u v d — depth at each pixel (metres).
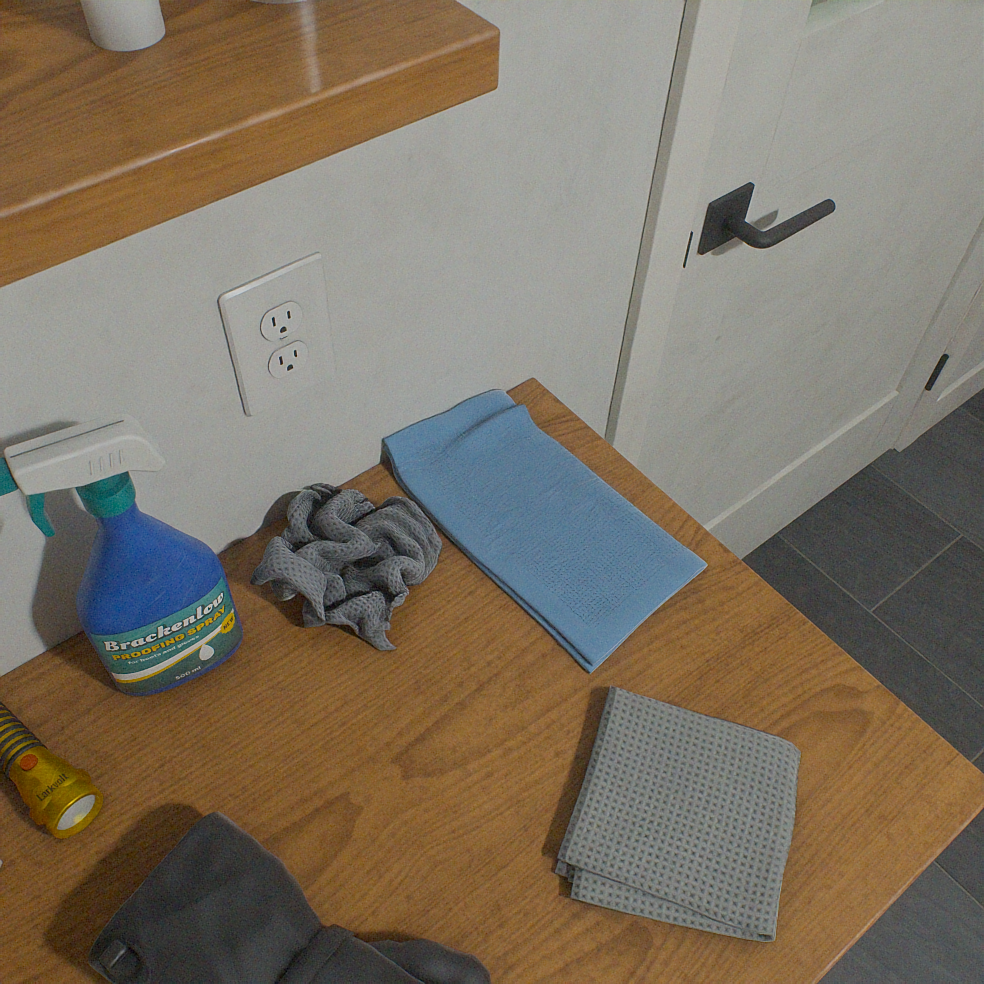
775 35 0.899
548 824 0.720
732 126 0.949
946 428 2.212
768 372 1.440
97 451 0.585
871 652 1.849
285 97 0.394
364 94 0.410
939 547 2.005
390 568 0.806
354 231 0.720
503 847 0.709
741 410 1.468
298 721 0.764
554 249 0.892
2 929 0.665
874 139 1.180
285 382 0.769
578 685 0.791
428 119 0.697
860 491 2.090
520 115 0.753
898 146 1.234
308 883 0.690
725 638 0.822
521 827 0.718
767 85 0.942
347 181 0.686
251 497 0.841
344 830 0.713
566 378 1.055
